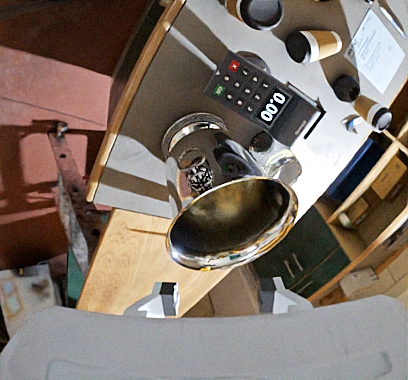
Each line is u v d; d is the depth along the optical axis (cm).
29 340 9.0
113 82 107.8
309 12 39.9
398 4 38.9
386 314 9.6
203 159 36.6
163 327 11.1
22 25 89.8
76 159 151.2
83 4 94.5
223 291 251.7
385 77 53.7
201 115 50.0
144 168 56.0
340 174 184.6
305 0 38.1
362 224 201.1
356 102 54.6
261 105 39.9
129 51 94.5
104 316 11.8
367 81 53.7
